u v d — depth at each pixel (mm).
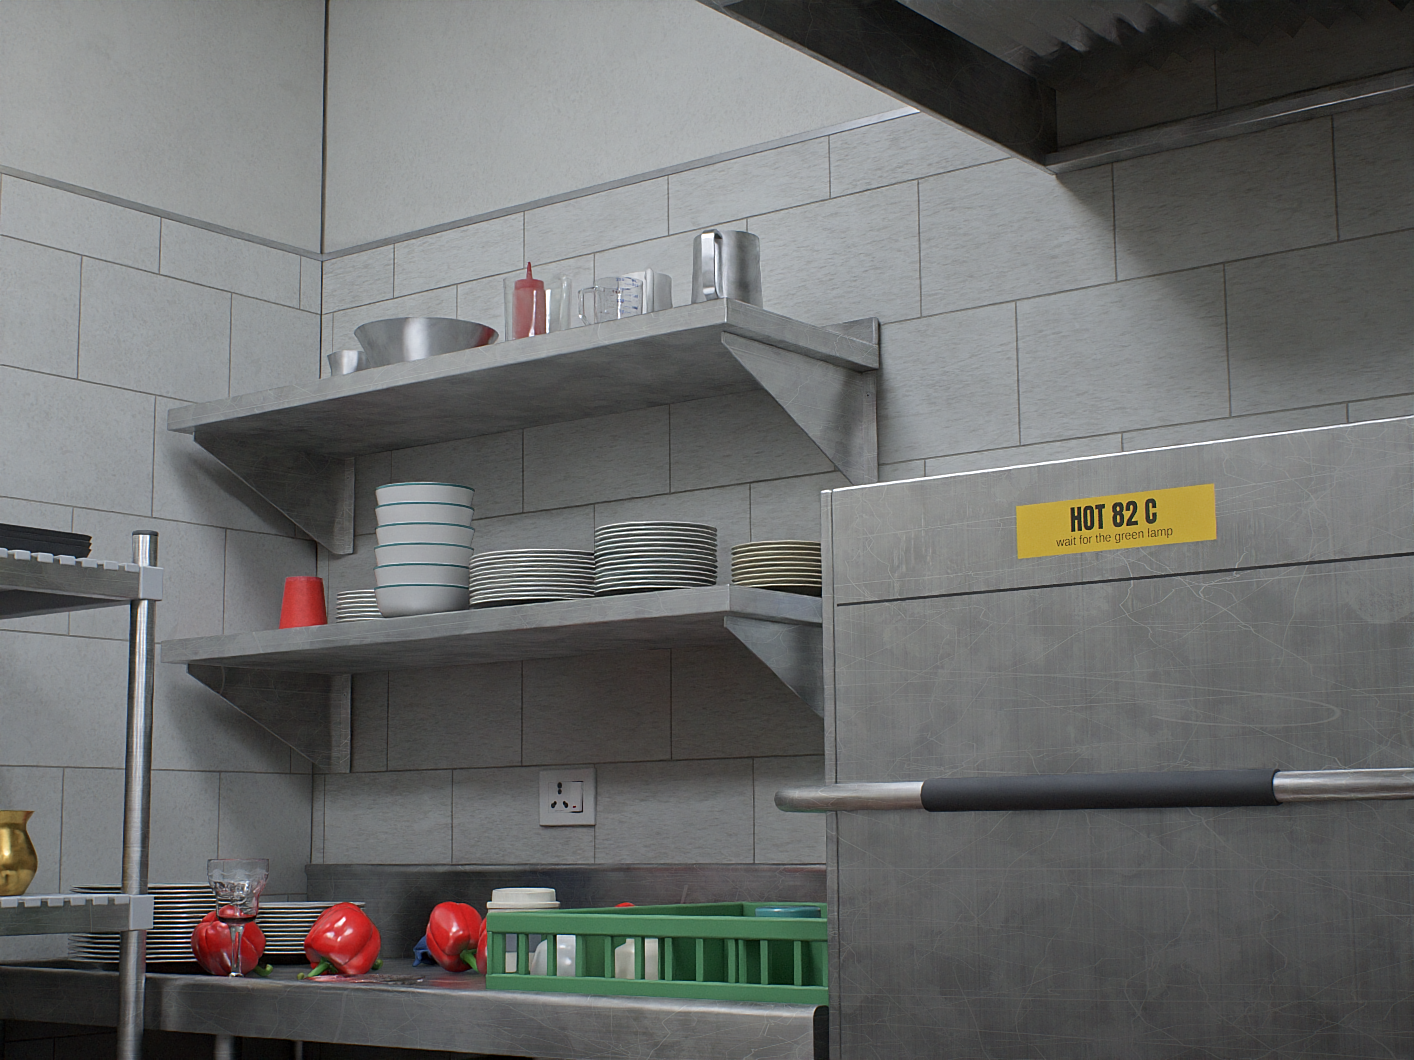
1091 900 1935
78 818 3269
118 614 3363
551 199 3451
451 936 2995
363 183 3744
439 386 3107
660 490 3247
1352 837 1795
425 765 3487
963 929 2012
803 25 2416
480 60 3598
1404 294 2571
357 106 3776
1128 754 1928
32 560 2644
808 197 3136
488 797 3394
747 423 3159
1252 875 1844
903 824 2065
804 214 3137
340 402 3213
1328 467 1843
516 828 3350
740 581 2914
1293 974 1813
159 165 3520
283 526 3649
